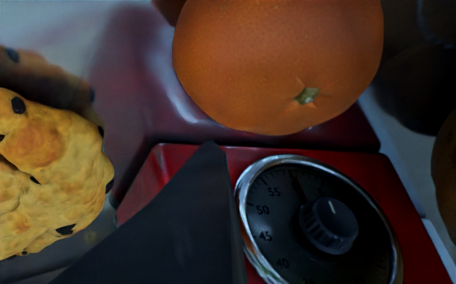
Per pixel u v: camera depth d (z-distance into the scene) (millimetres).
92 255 59
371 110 209
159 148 204
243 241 185
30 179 181
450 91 206
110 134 202
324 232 184
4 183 180
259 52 128
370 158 226
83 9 156
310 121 147
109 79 179
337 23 126
